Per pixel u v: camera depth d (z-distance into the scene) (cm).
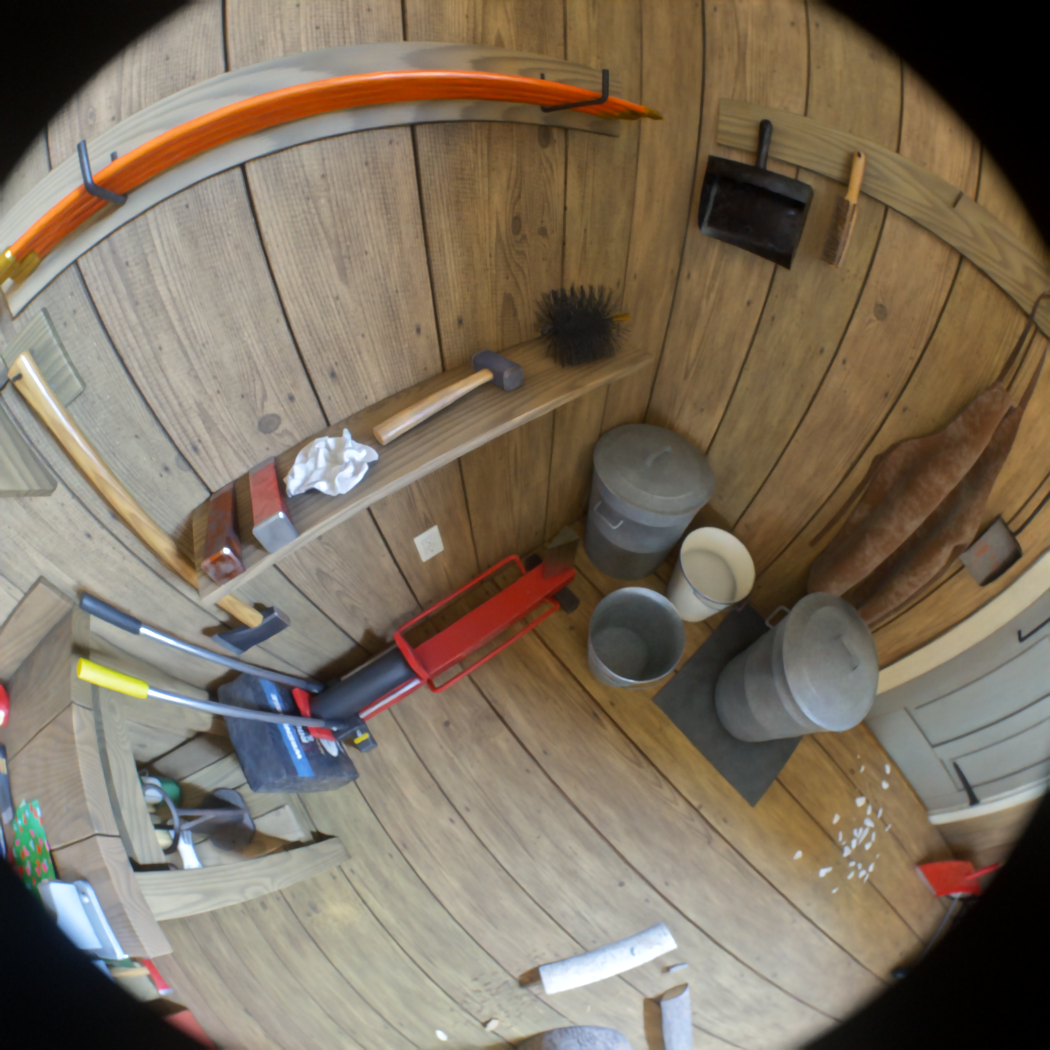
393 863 75.6
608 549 121.7
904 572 54.0
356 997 38.5
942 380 36.0
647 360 67.1
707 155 52.2
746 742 92.0
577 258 63.2
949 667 47.9
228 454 47.3
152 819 54.6
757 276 65.4
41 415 17.2
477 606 128.8
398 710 106.8
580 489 133.3
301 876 50.5
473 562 119.4
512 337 68.8
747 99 32.2
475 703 108.4
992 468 27.2
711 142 48.5
